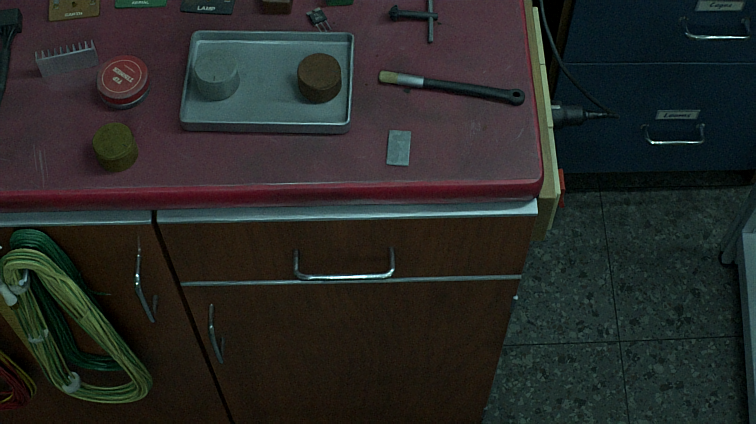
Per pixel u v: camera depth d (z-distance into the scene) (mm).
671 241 1917
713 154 1845
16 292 1101
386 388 1520
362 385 1507
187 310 1289
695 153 1841
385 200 1070
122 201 1060
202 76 1076
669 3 1490
